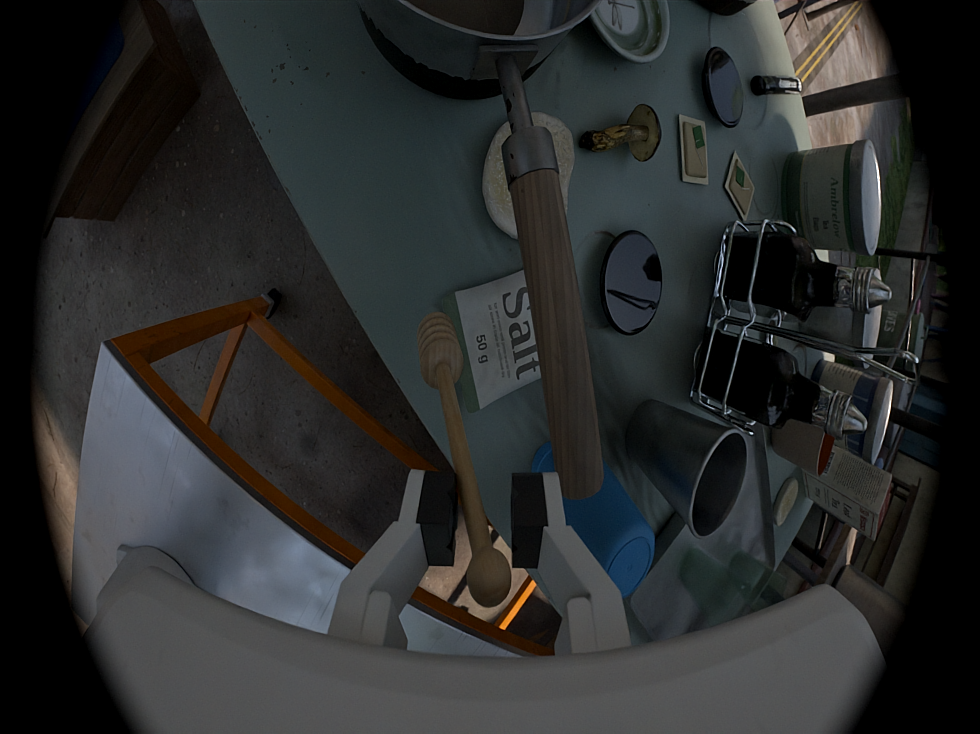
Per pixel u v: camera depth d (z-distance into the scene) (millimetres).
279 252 811
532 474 94
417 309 218
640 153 230
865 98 368
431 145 202
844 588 421
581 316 138
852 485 340
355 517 999
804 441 311
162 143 634
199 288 752
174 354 752
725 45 252
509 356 224
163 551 294
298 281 840
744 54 261
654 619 357
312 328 873
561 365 134
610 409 276
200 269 745
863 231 215
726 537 375
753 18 258
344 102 182
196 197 707
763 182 294
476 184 215
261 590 342
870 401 291
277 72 165
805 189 272
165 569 283
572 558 73
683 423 229
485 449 249
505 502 262
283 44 162
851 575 428
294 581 353
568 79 218
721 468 233
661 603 354
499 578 73
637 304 248
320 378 713
